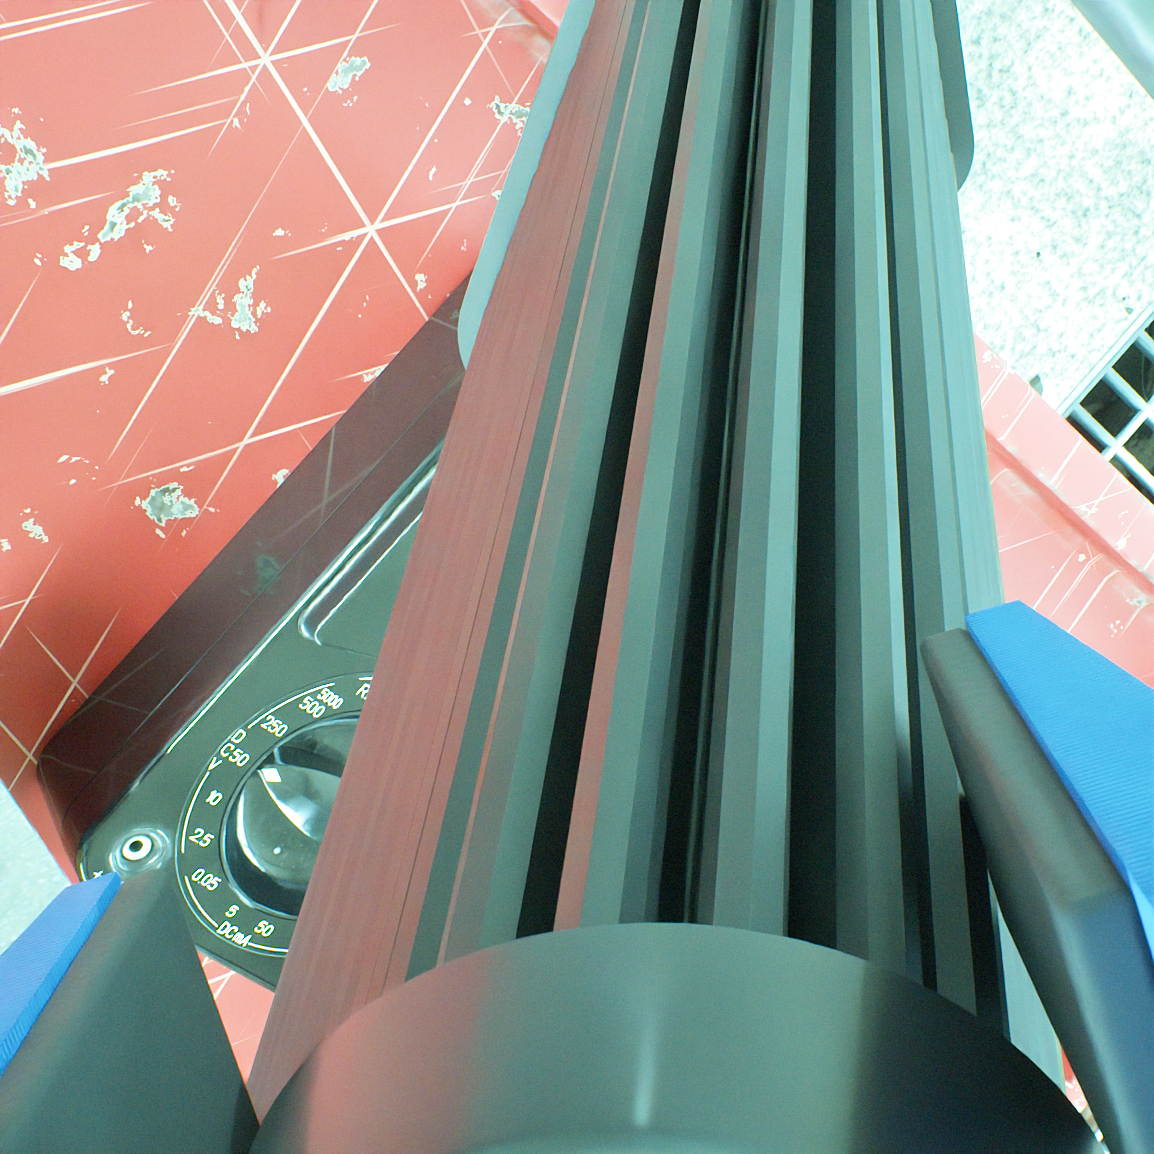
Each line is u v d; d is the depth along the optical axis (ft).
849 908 0.281
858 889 0.283
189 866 1.454
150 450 1.433
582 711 0.330
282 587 1.415
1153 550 1.718
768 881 0.274
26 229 1.336
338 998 0.390
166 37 1.319
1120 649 1.892
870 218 0.462
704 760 0.332
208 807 1.439
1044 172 4.830
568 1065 0.233
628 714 0.305
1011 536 1.782
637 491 0.357
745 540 0.342
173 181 1.360
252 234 1.396
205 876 1.463
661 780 0.301
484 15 1.396
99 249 1.359
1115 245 5.004
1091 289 5.032
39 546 1.431
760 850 0.278
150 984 0.302
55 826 1.461
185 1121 0.300
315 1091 0.253
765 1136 0.224
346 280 1.437
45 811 1.521
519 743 0.314
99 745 1.450
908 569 0.373
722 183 0.473
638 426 0.379
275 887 1.512
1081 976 0.216
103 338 1.386
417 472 1.394
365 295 1.447
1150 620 1.891
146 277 1.380
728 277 0.461
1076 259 4.975
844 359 0.410
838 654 0.330
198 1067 0.311
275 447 1.469
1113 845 0.220
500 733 0.318
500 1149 0.225
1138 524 1.699
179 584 1.485
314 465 1.462
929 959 0.292
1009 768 0.255
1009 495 1.761
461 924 0.283
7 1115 0.249
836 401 0.398
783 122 0.489
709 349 0.414
